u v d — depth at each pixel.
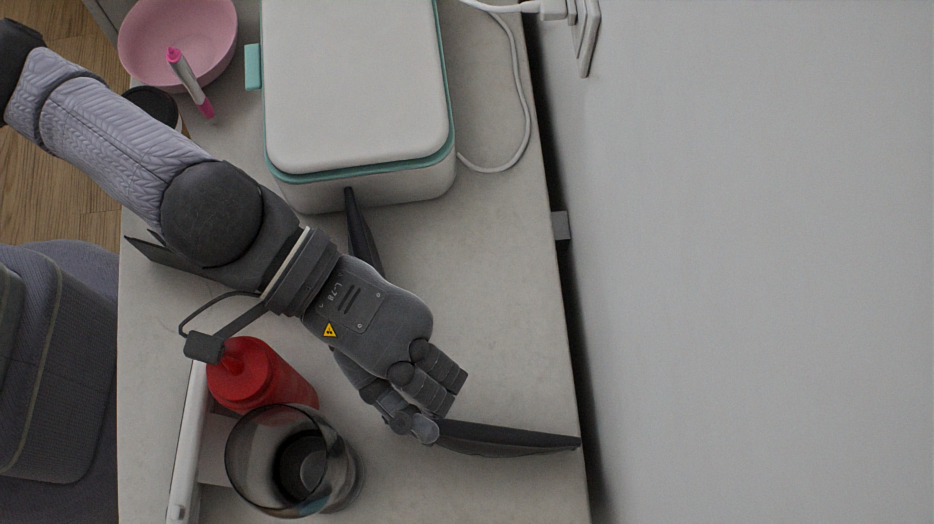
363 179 0.725
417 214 0.795
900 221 0.207
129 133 0.563
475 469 0.719
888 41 0.202
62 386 1.191
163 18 0.845
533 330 0.759
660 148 0.449
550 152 0.908
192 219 0.515
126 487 0.711
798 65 0.261
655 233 0.480
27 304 1.121
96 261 1.437
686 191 0.408
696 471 0.433
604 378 0.700
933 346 0.195
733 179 0.338
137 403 0.736
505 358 0.750
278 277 0.535
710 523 0.412
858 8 0.215
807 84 0.256
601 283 0.674
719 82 0.341
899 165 0.205
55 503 1.292
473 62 0.849
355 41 0.738
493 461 0.721
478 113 0.830
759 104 0.300
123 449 0.722
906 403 0.211
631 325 0.572
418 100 0.718
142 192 0.541
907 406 0.210
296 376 0.651
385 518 0.705
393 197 0.773
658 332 0.495
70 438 1.230
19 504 1.289
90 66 1.771
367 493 0.712
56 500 1.293
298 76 0.726
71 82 0.612
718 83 0.343
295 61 0.731
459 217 0.794
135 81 0.845
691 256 0.411
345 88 0.722
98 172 0.573
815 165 0.258
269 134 0.709
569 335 0.899
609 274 0.636
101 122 0.577
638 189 0.512
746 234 0.329
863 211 0.228
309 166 0.700
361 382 0.552
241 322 0.558
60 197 1.667
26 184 1.678
